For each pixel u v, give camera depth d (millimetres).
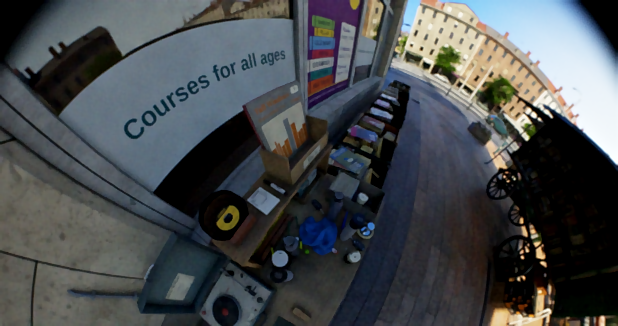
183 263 453
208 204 363
